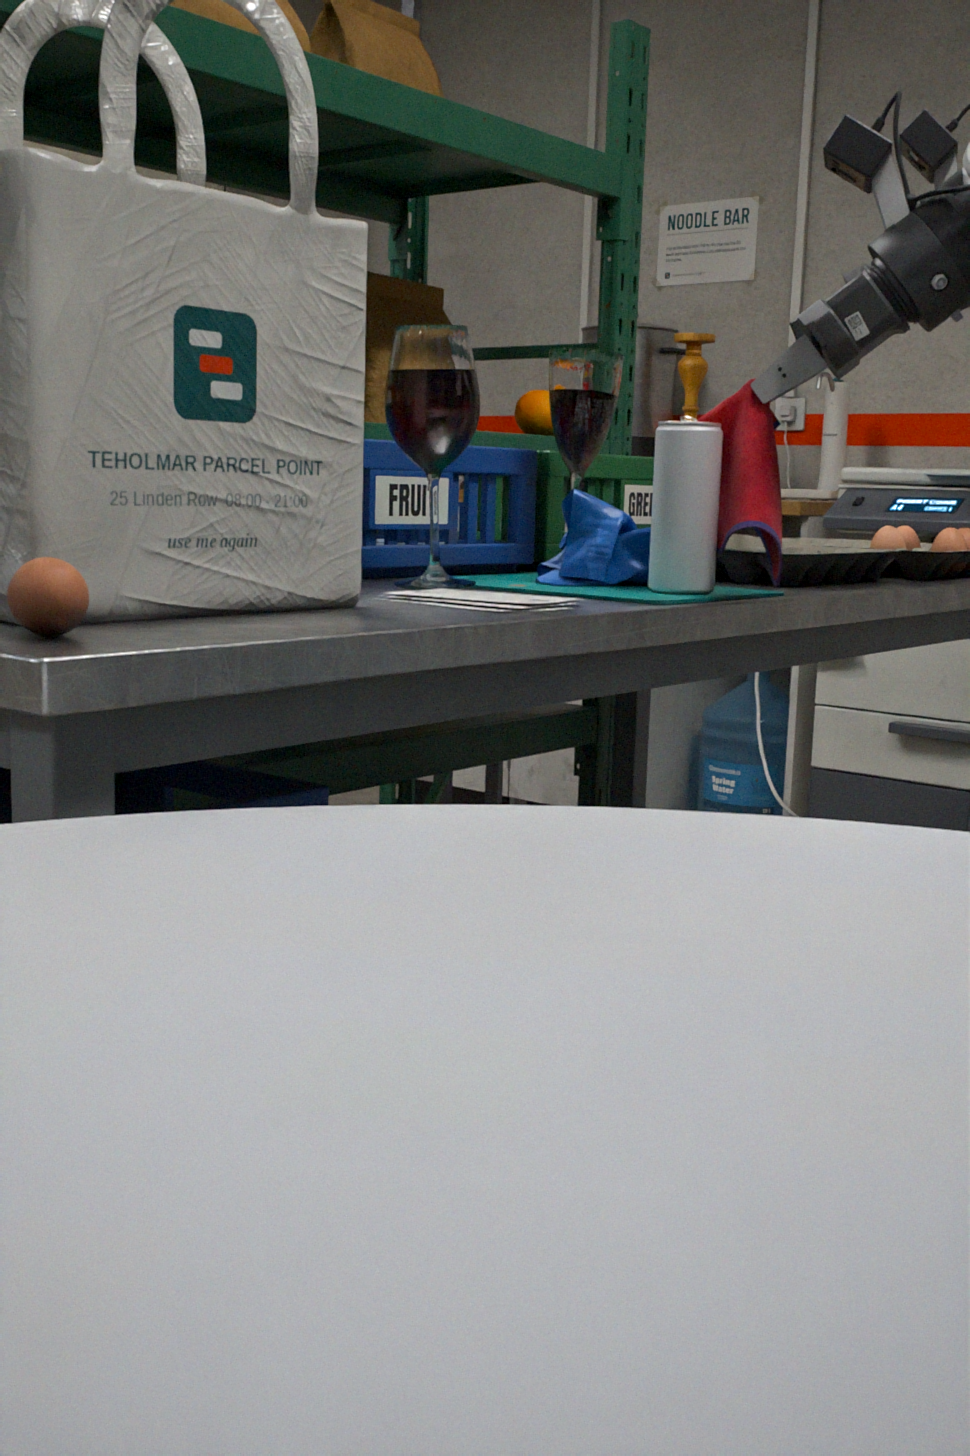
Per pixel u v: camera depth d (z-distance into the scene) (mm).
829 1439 243
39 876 567
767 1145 352
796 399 3887
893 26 3636
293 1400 249
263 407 1004
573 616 1093
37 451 871
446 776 2541
